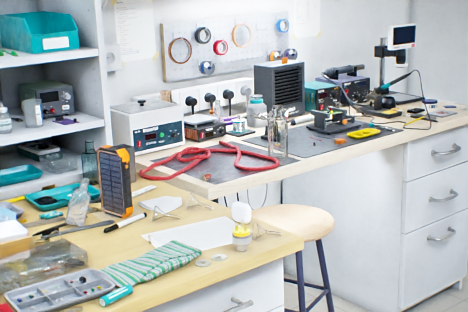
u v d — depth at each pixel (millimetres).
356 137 2269
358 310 2740
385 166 2524
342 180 2701
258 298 1528
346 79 2766
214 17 2600
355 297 2778
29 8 2129
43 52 1859
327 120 2417
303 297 2304
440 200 2558
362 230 2675
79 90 2048
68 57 1863
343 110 2383
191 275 1369
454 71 3190
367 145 2239
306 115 2635
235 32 2597
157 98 2465
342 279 2814
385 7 3191
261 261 1464
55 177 1922
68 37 1890
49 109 1985
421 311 2718
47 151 2069
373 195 2596
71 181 1939
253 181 1958
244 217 1603
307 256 2946
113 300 1263
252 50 2719
